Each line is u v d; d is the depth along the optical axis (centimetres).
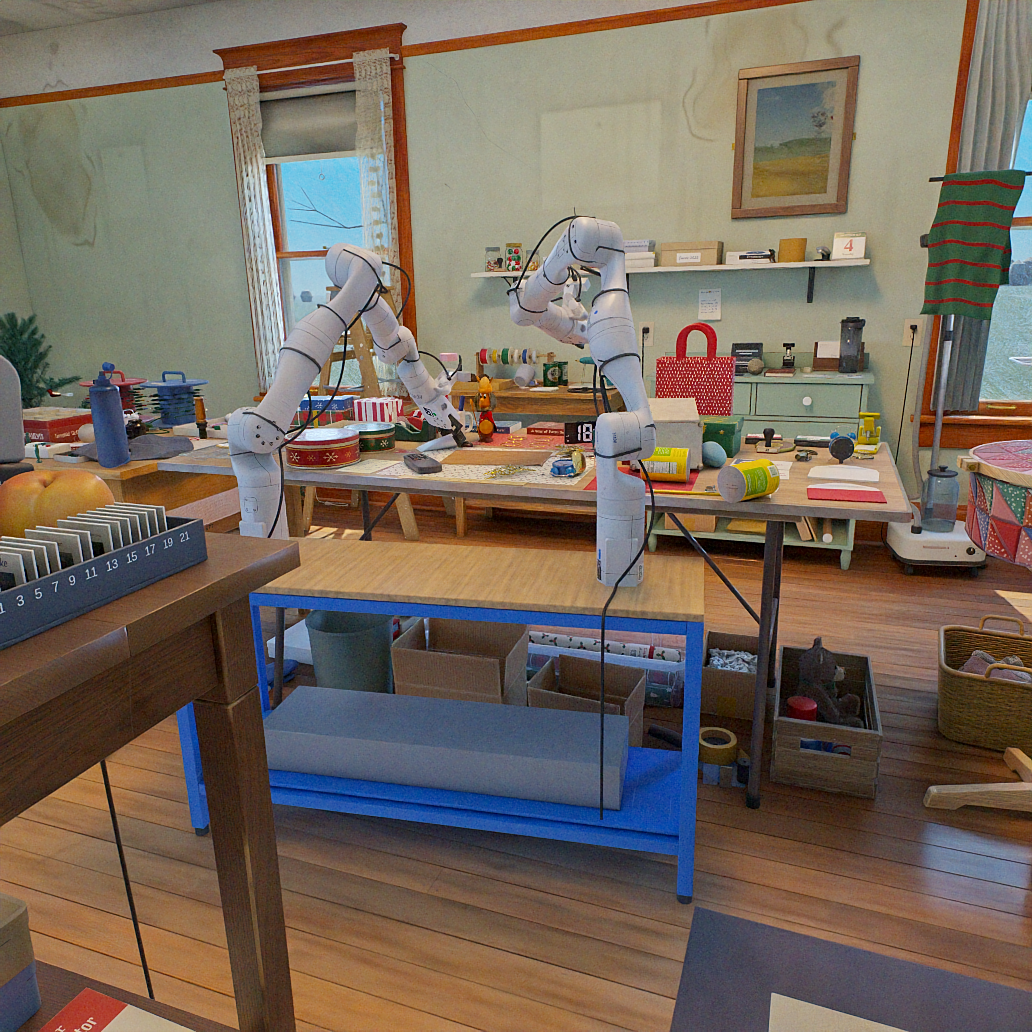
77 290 503.5
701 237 368.0
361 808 170.6
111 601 60.0
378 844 178.3
